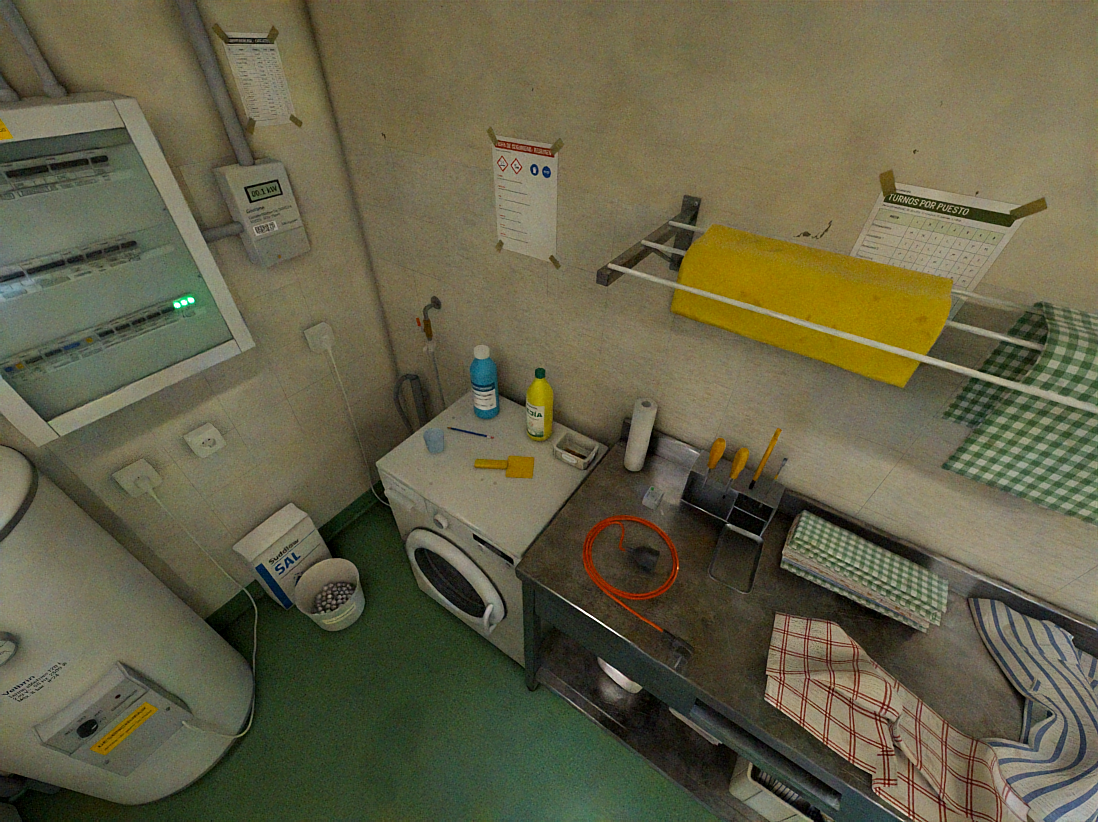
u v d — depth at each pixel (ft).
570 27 3.151
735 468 3.973
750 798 4.347
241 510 5.835
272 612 6.447
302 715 5.539
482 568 4.893
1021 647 3.331
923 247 2.735
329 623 6.043
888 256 2.854
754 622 3.544
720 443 3.935
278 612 6.449
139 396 4.007
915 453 3.420
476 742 5.385
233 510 5.741
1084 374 1.965
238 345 4.537
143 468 4.565
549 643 5.604
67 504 3.422
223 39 3.900
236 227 4.394
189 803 4.914
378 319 6.450
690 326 3.885
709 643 3.418
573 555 3.931
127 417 4.406
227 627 6.279
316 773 5.131
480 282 5.018
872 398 3.376
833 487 3.963
